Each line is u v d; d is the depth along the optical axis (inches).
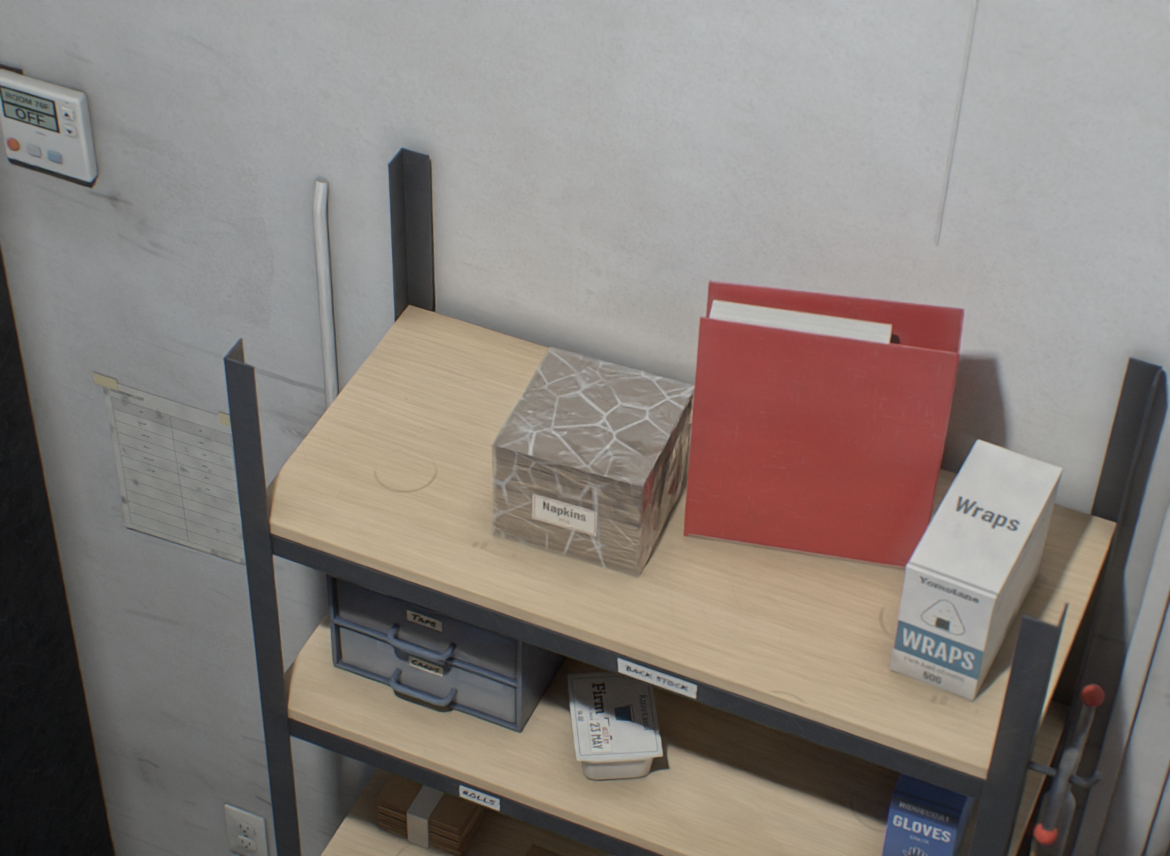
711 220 97.47
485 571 95.06
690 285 100.25
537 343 106.28
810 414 90.92
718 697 92.15
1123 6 83.43
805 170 93.81
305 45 100.49
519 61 96.24
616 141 96.84
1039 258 91.89
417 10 96.73
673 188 97.20
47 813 139.68
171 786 143.75
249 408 92.37
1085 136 87.49
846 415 90.61
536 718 104.83
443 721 104.56
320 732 105.06
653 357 103.86
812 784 102.55
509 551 95.91
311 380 114.29
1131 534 99.06
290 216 107.57
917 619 89.27
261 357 114.71
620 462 92.53
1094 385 94.79
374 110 101.26
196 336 115.70
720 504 95.16
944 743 89.19
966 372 97.08
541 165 99.36
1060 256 91.43
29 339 121.27
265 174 106.49
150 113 107.01
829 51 89.72
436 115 99.98
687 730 104.56
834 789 102.38
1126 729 105.39
